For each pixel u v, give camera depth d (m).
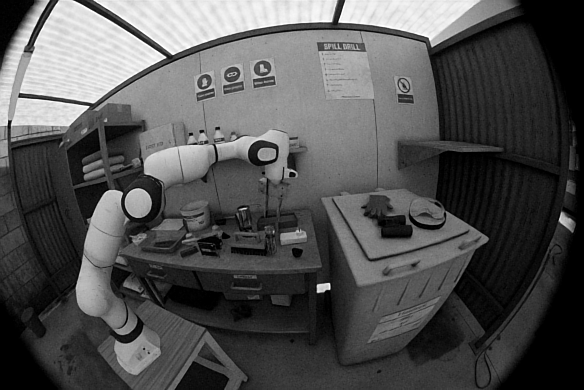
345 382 0.558
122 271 1.392
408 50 0.870
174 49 0.973
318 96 1.054
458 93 0.734
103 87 1.006
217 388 0.462
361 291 0.429
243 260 0.758
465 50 0.501
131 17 0.482
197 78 1.070
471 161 0.744
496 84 0.368
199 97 1.107
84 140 0.851
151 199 0.335
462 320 0.571
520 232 0.296
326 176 1.187
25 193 0.555
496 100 0.410
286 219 1.129
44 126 0.873
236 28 0.919
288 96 1.070
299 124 1.113
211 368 0.635
